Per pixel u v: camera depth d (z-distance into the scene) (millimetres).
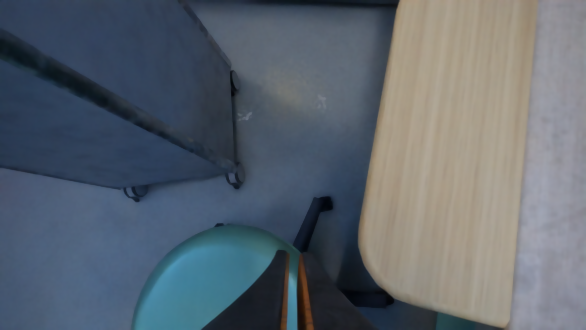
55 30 398
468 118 153
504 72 154
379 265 147
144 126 548
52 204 1177
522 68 153
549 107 146
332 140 1015
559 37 151
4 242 1183
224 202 1043
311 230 874
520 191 142
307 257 99
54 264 1121
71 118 495
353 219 950
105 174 843
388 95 164
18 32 350
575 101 144
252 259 483
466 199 145
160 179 962
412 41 167
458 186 147
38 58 363
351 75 1048
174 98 664
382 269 146
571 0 154
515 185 143
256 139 1068
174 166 831
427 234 146
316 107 1049
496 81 154
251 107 1097
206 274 494
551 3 155
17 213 1199
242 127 1088
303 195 996
